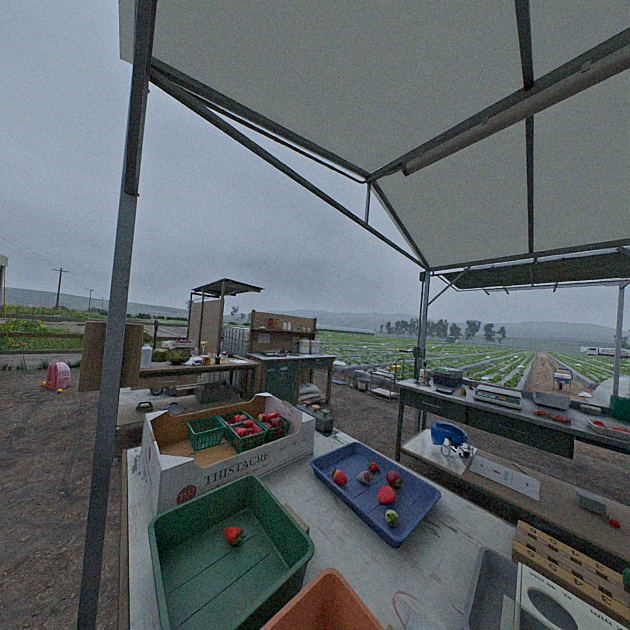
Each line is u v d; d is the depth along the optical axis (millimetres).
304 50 759
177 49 718
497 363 10259
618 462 2511
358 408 3581
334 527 473
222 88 864
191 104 806
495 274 2378
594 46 858
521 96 984
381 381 4870
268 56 763
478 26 741
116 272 679
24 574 1008
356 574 385
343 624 295
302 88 895
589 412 1513
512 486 1525
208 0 610
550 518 1274
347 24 701
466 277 2580
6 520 1250
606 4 721
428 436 2201
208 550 400
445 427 1879
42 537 1175
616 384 4077
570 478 2127
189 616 309
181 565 373
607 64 811
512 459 2388
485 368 7928
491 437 2902
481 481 1560
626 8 739
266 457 612
